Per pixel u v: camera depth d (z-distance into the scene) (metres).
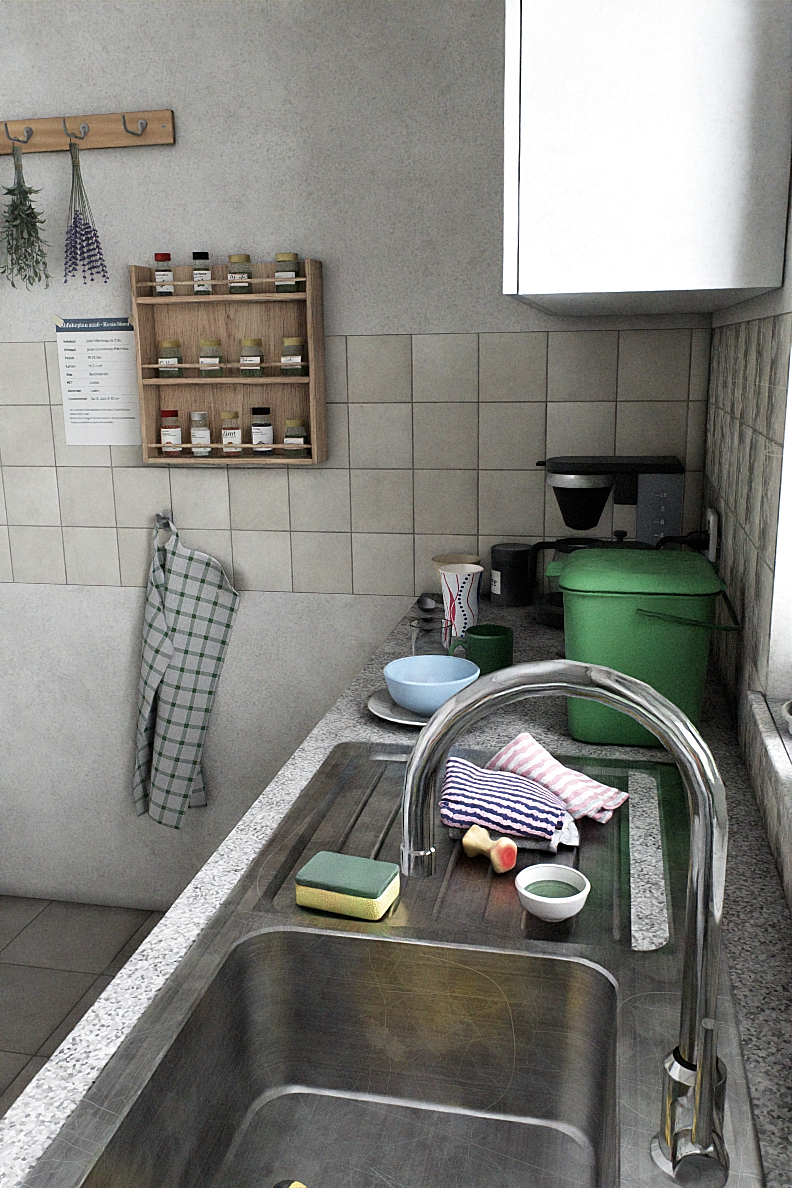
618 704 0.643
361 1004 1.014
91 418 2.492
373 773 1.399
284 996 1.028
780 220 1.197
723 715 1.584
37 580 2.629
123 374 2.448
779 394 1.221
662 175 1.213
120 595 2.589
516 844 1.174
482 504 2.340
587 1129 0.966
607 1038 0.932
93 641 2.636
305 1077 1.041
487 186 2.179
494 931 1.015
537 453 2.287
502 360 2.256
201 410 2.423
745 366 1.559
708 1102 0.630
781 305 1.227
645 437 2.230
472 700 0.662
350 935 1.005
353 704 1.662
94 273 2.407
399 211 2.229
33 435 2.537
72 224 2.391
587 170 1.229
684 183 1.210
